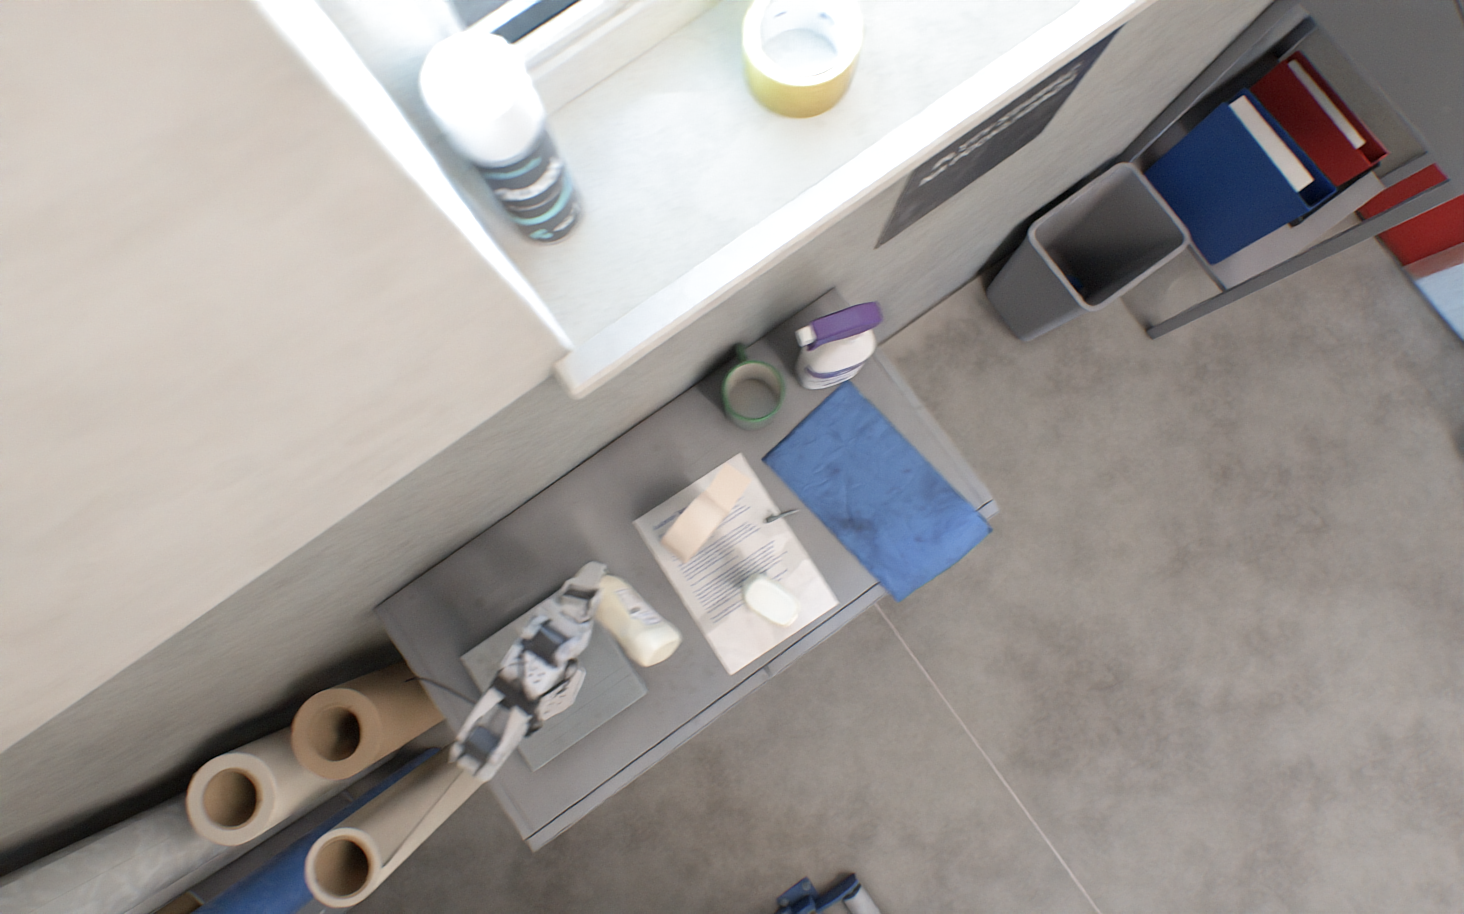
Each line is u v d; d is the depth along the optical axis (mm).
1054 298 1832
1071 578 2080
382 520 728
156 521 455
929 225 1139
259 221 298
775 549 1046
